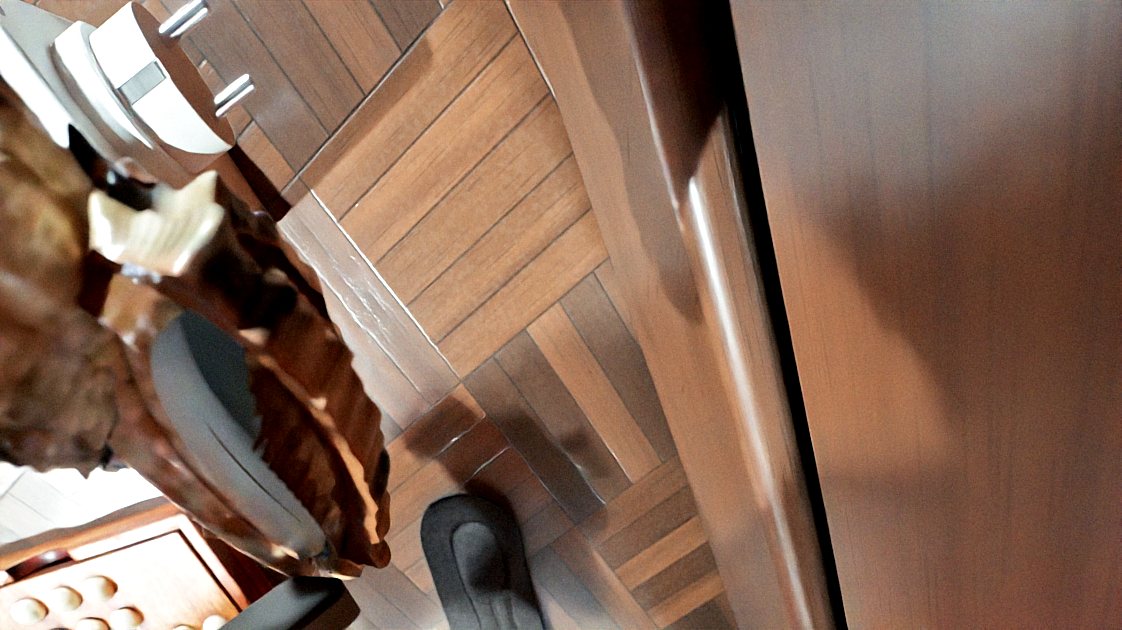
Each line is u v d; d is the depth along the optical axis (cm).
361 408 8.2
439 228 30.4
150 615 38.0
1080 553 6.1
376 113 27.6
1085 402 5.3
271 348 6.8
